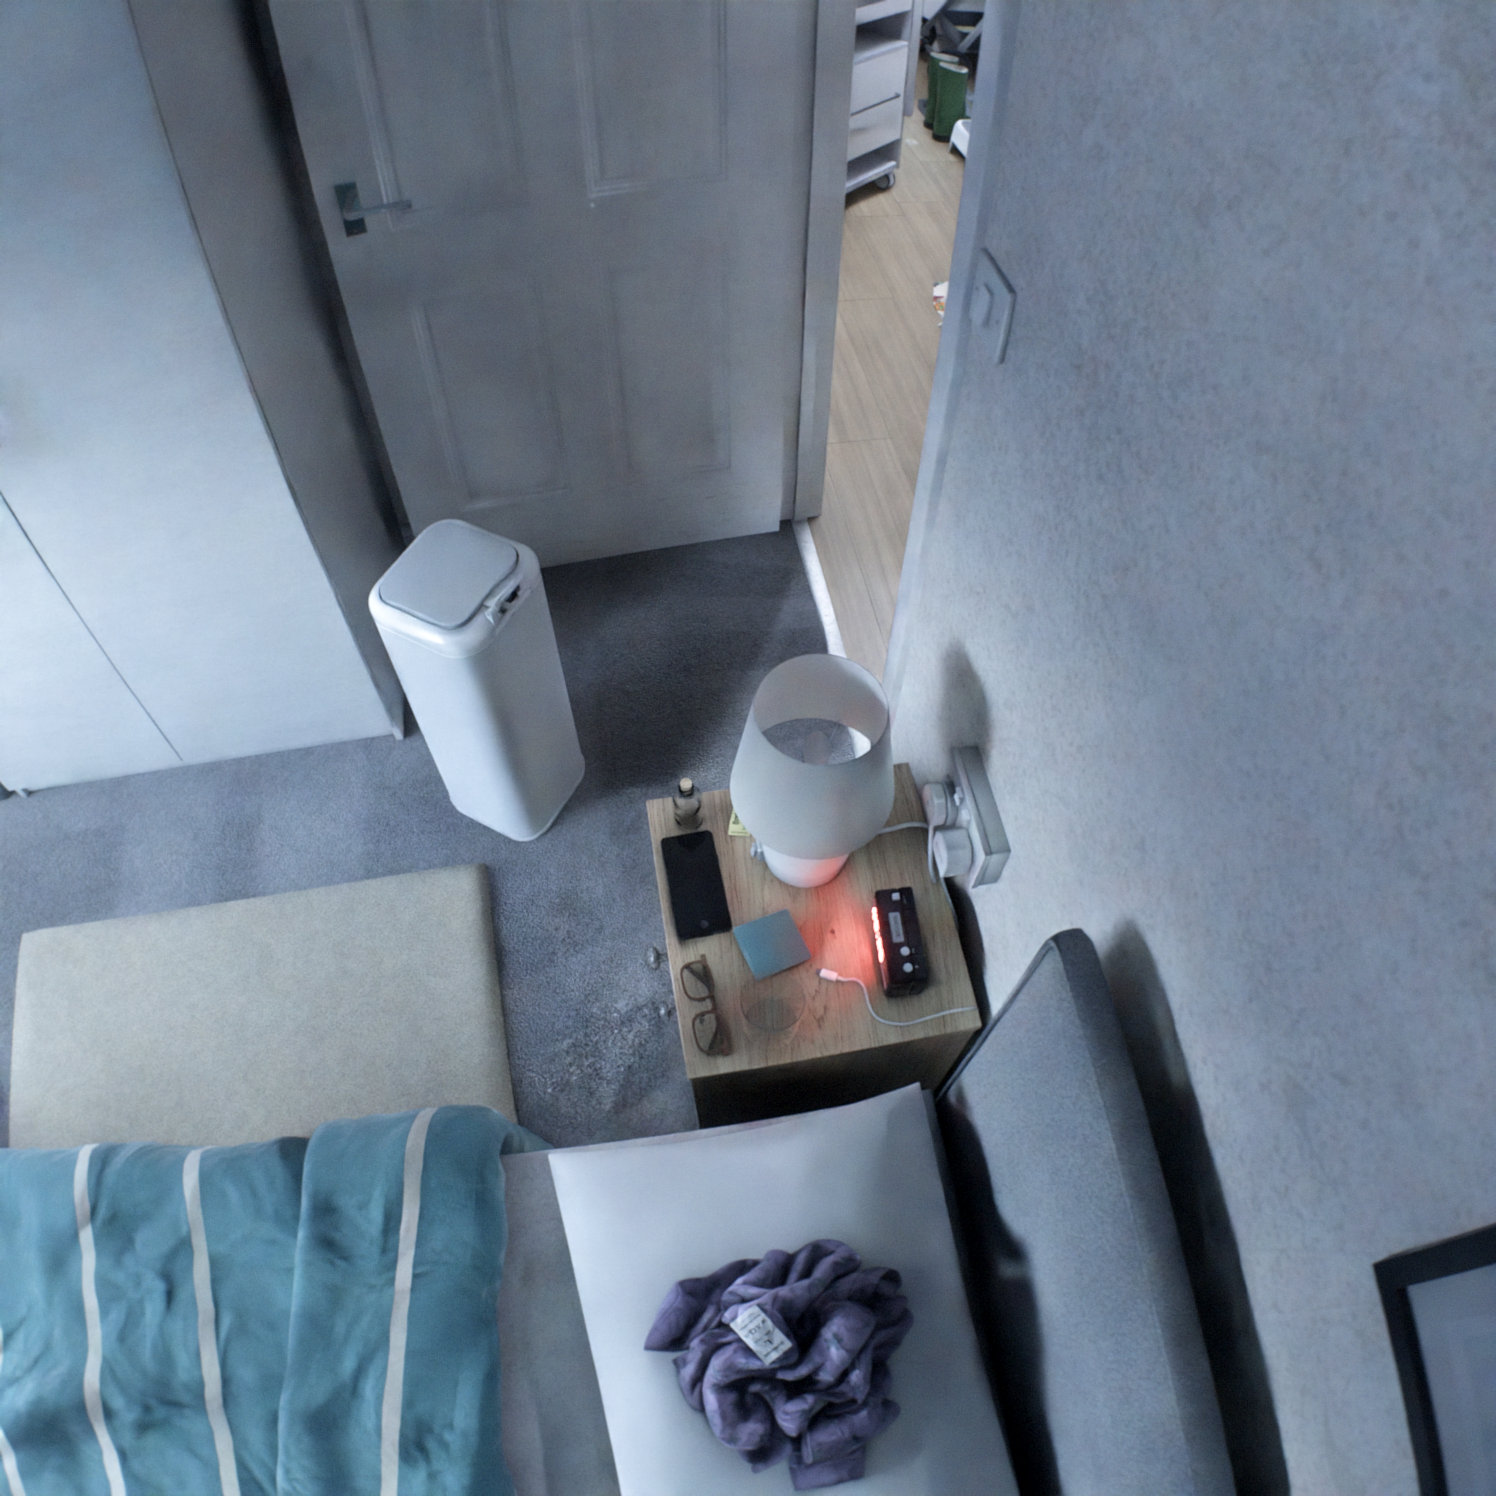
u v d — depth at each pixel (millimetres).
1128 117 623
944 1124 1267
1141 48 576
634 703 2237
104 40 873
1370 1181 524
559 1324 1071
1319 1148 584
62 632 1679
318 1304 1019
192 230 1134
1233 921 691
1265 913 646
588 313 1881
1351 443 486
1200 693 705
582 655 2306
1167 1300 668
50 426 1316
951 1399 905
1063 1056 825
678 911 1377
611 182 1665
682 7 1398
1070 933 842
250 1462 923
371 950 1919
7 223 1025
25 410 1277
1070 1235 808
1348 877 546
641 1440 892
